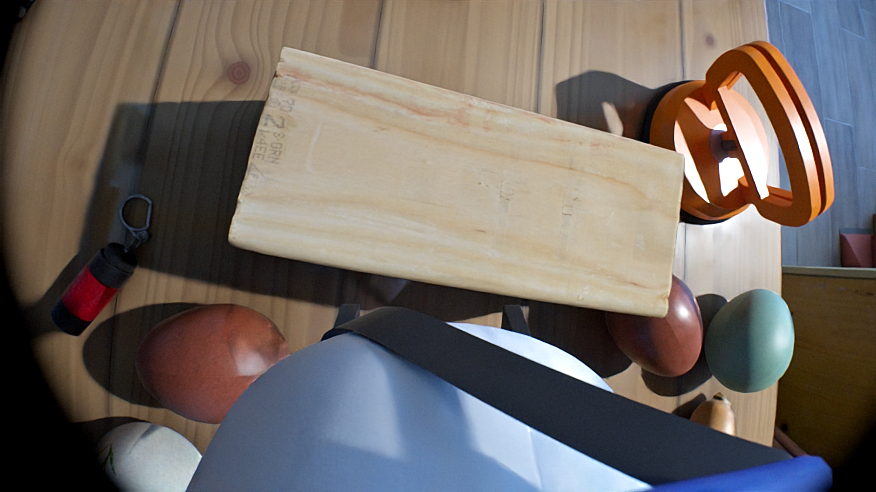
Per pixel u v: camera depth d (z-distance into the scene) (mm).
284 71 174
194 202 236
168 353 175
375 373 56
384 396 52
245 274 237
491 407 51
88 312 195
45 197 212
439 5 295
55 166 217
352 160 176
